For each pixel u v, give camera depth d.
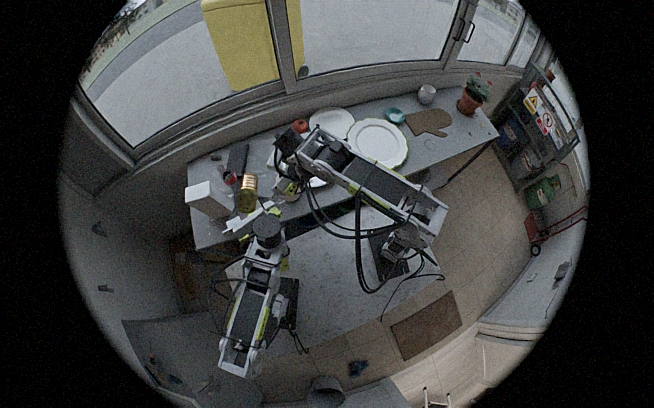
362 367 1.074
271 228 0.417
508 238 1.438
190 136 0.759
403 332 1.205
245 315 0.351
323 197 0.760
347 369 1.100
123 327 0.479
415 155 0.827
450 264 1.407
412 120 0.898
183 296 1.299
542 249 1.211
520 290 1.010
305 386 1.027
